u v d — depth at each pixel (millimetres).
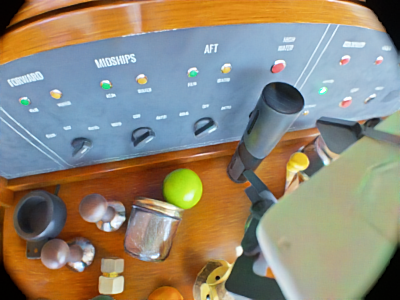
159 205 282
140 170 395
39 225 333
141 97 240
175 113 280
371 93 333
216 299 223
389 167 58
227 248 334
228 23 129
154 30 123
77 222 347
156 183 386
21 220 315
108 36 120
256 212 110
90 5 103
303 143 435
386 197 52
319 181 78
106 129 280
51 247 243
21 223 311
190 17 120
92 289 296
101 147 319
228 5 117
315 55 230
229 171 383
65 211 350
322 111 359
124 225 348
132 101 242
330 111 365
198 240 339
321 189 73
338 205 62
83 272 308
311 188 78
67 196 369
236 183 389
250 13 124
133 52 184
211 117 307
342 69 261
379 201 53
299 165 271
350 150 79
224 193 379
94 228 343
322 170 81
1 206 367
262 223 81
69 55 170
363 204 56
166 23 121
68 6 104
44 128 248
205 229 348
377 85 312
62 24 105
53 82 191
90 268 312
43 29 104
